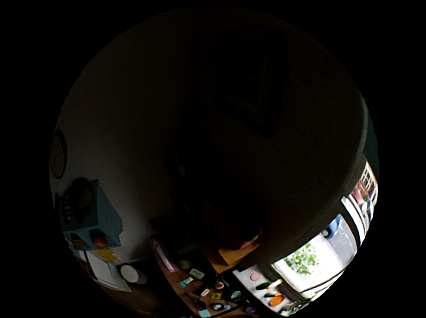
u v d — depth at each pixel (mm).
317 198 234
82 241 344
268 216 392
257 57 227
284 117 260
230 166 496
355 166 197
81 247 331
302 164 256
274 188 347
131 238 964
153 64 394
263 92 264
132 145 577
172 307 866
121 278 936
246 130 376
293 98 221
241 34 210
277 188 338
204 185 514
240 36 217
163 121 601
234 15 164
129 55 290
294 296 415
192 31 340
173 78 490
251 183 424
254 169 396
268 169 349
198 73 478
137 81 409
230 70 318
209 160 618
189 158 559
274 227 377
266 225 409
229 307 564
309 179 247
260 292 572
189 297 653
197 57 440
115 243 480
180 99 577
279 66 190
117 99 403
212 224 421
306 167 248
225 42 270
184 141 735
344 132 143
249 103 315
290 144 270
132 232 927
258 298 529
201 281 792
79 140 359
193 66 490
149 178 746
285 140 279
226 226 362
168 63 427
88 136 393
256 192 415
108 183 594
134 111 489
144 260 1318
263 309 506
